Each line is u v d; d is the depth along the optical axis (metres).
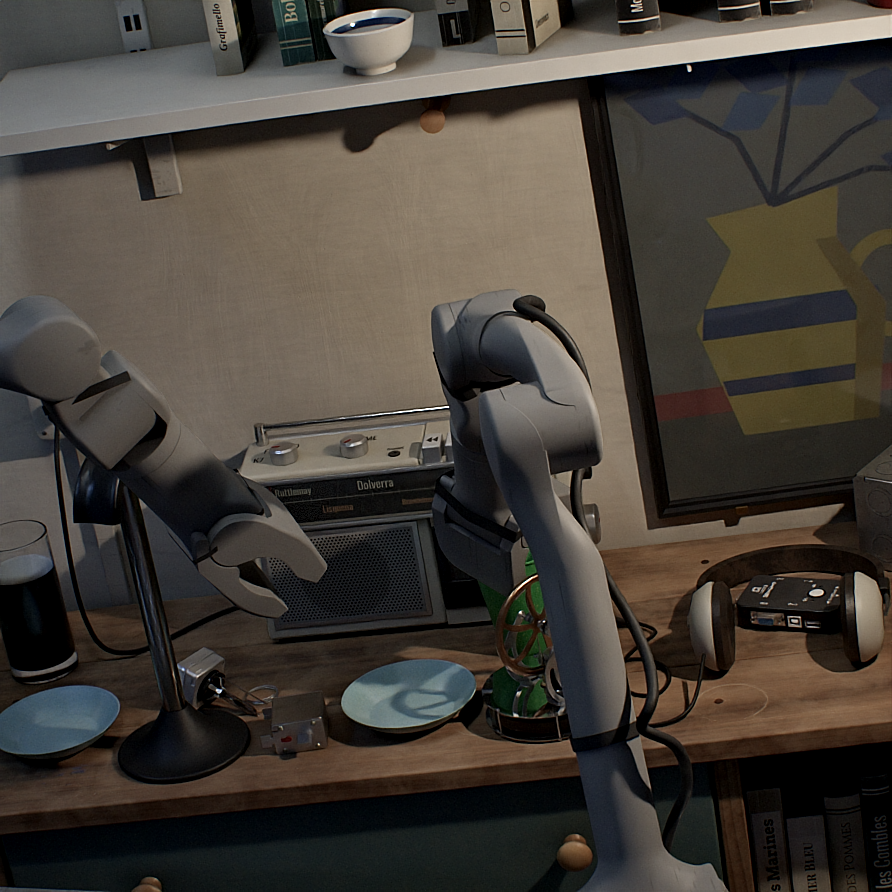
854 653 2.141
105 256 2.358
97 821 2.157
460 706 2.190
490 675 2.198
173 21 2.261
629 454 2.415
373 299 2.362
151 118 2.065
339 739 2.189
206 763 2.172
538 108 2.278
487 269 2.345
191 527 1.971
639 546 2.436
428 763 2.130
